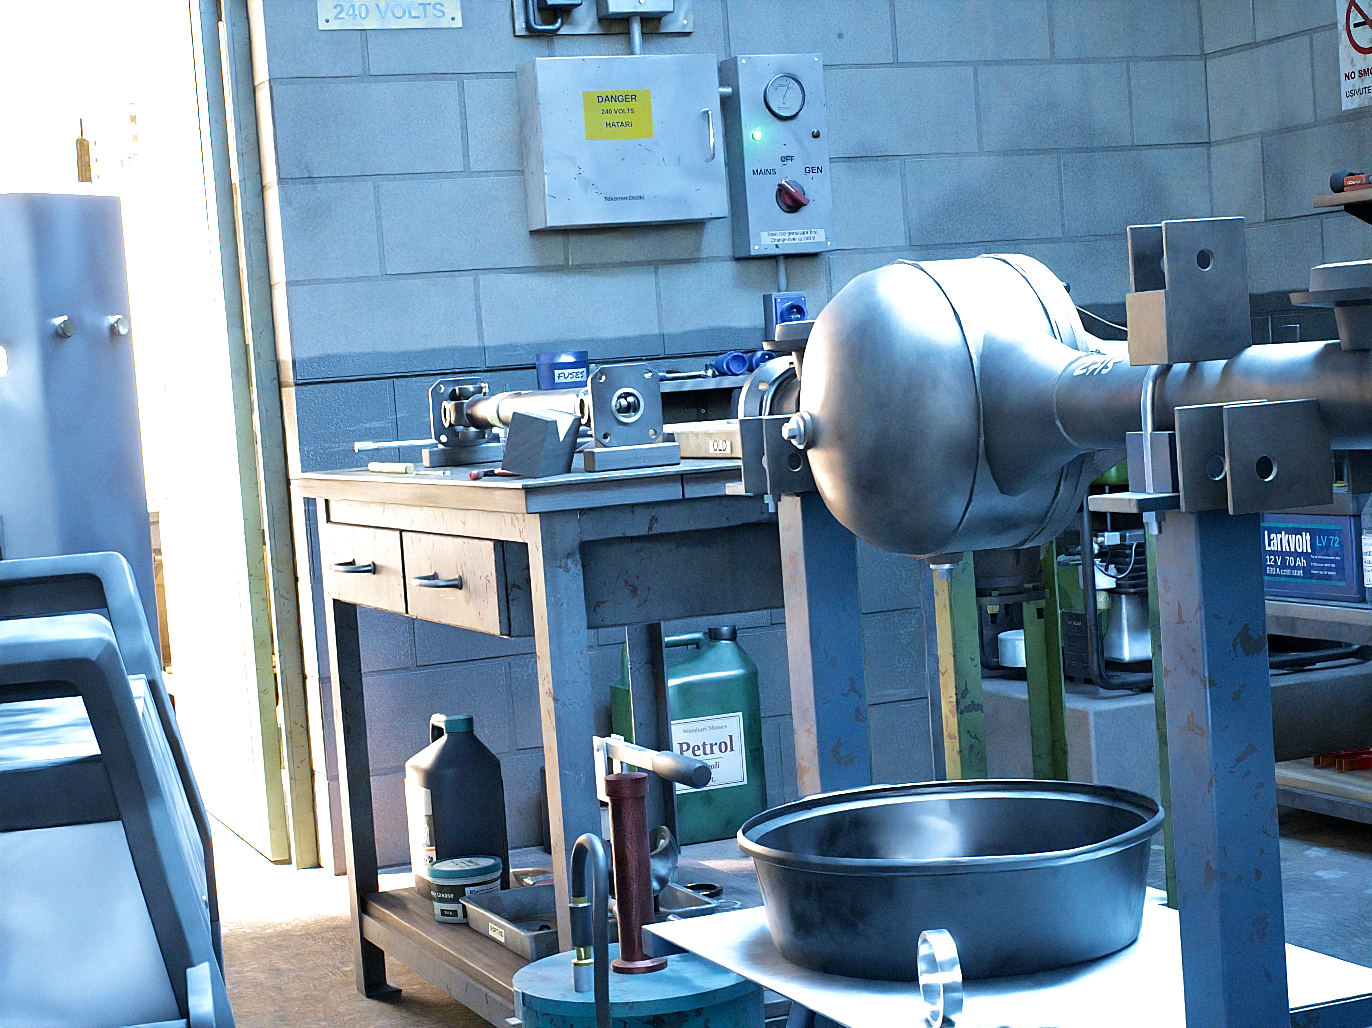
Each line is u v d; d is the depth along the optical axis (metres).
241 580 5.309
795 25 5.457
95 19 8.035
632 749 2.789
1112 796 2.472
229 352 5.217
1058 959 2.225
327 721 5.108
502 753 5.254
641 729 4.305
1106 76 5.757
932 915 2.201
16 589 1.828
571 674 3.098
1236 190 5.783
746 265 5.430
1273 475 1.756
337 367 5.094
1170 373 1.945
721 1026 2.749
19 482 1.946
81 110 8.027
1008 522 2.275
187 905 1.272
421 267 5.154
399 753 5.167
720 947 2.415
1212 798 1.950
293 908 4.834
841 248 5.515
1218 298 1.876
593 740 2.887
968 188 5.630
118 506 2.018
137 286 7.131
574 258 5.280
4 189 7.445
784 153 5.356
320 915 4.751
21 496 1.947
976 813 2.554
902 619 5.598
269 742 5.272
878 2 5.531
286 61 5.036
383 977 4.144
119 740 1.256
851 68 5.515
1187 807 1.982
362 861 4.125
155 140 5.806
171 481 6.055
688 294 5.381
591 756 3.111
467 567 3.357
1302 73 5.520
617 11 5.209
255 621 5.254
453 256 5.179
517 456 3.149
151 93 5.799
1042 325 2.244
